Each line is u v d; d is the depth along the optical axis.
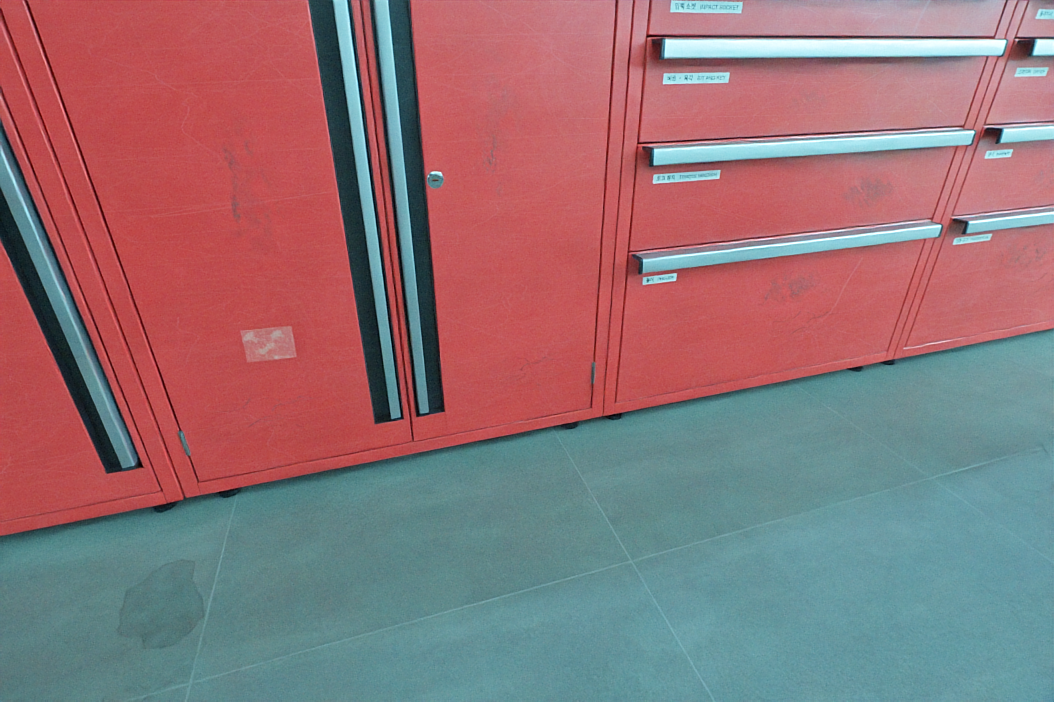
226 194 0.693
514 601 0.730
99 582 0.766
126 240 0.682
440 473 0.965
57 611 0.725
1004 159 1.073
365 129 0.724
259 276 0.749
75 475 0.788
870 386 1.210
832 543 0.813
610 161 0.829
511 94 0.744
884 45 0.849
